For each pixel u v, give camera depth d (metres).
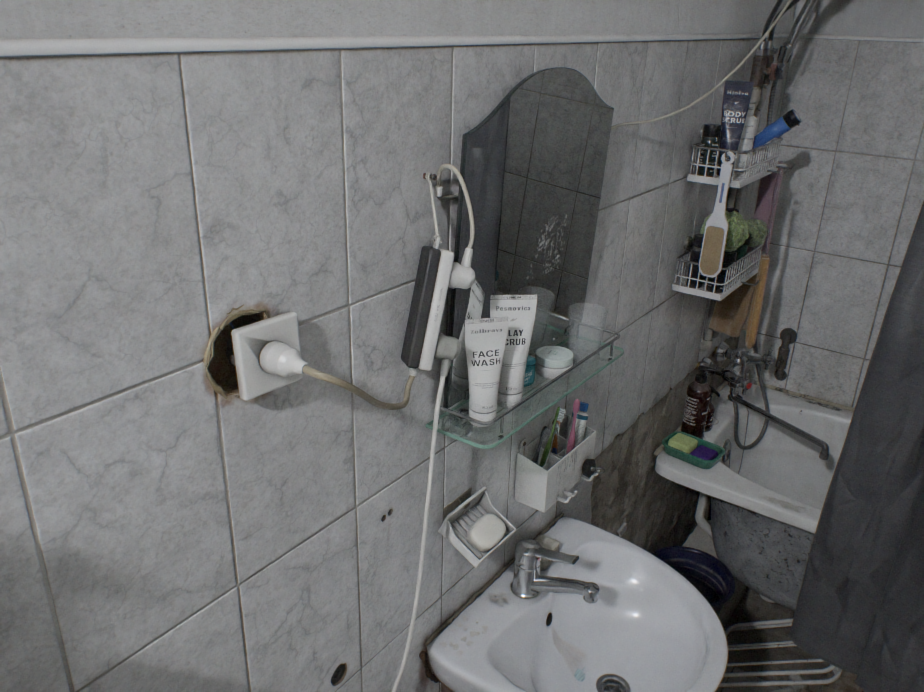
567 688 1.434
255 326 0.833
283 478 0.954
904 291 1.575
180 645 0.885
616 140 1.468
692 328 2.160
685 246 1.922
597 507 1.923
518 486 1.482
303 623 1.061
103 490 0.750
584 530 1.662
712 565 2.305
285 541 0.987
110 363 0.721
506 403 1.224
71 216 0.656
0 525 0.675
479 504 1.368
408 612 1.284
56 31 0.618
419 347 1.036
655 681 1.457
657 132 1.615
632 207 1.610
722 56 1.810
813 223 2.354
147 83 0.681
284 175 0.834
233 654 0.961
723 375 2.248
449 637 1.367
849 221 2.293
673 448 2.138
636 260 1.700
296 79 0.814
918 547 1.684
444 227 1.093
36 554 0.710
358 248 0.958
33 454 0.683
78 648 0.773
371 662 1.230
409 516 1.212
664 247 1.820
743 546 2.163
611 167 1.480
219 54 0.732
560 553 1.415
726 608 2.475
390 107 0.941
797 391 2.542
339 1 0.846
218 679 0.951
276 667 1.037
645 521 2.291
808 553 2.021
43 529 0.709
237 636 0.959
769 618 2.605
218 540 0.892
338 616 1.124
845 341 2.404
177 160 0.724
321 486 1.017
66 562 0.737
